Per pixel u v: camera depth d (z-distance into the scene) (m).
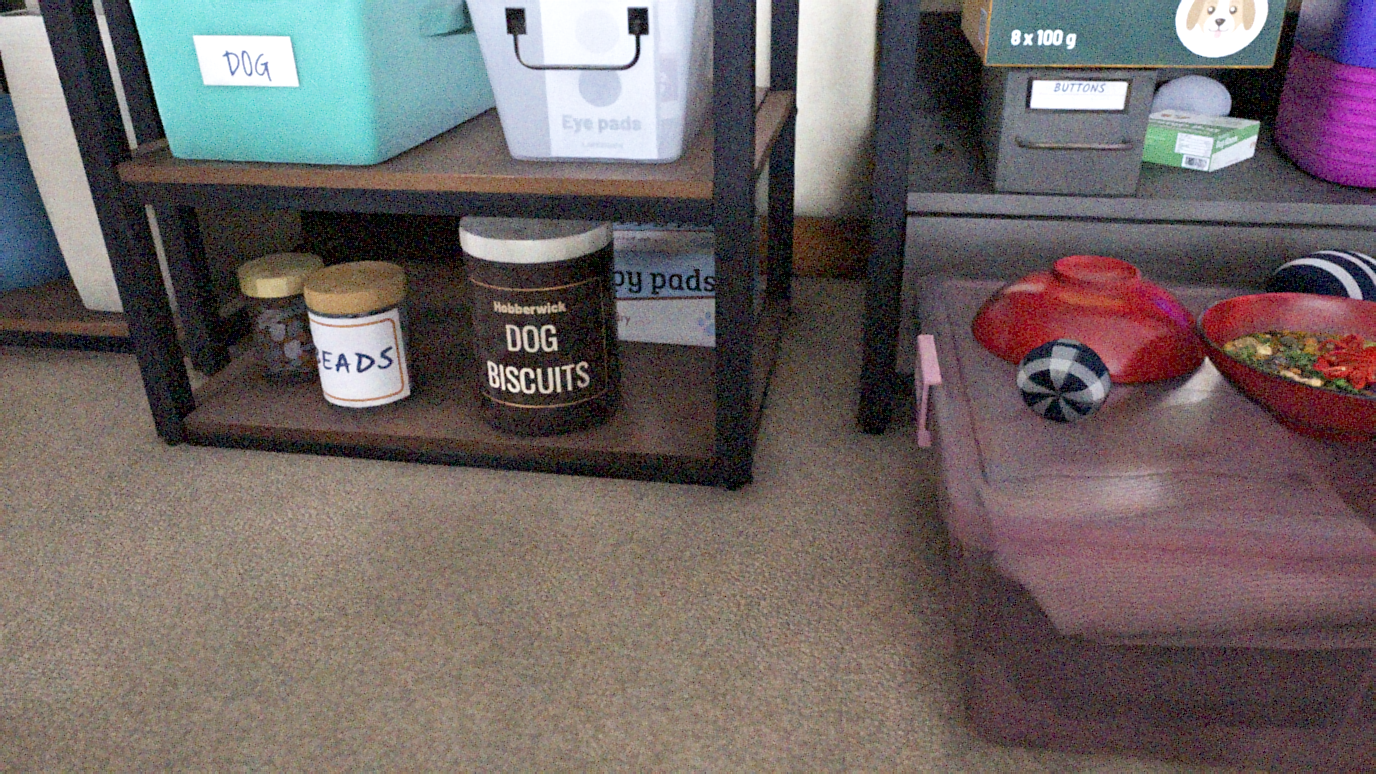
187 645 0.759
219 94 0.889
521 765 0.649
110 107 0.904
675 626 0.768
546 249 0.894
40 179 1.141
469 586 0.817
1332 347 0.659
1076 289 0.722
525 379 0.947
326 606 0.797
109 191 0.922
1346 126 0.887
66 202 1.147
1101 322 0.699
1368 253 0.865
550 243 0.893
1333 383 0.609
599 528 0.888
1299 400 0.573
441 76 0.987
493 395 0.973
